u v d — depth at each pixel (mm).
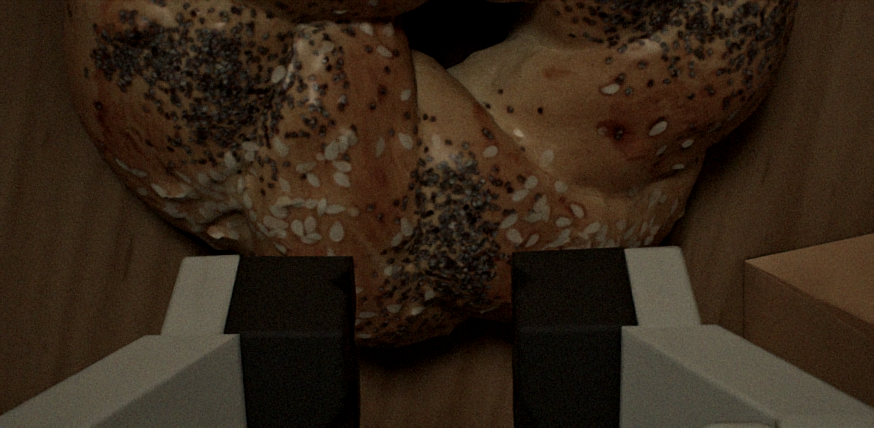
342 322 148
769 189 279
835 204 283
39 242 251
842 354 267
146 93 224
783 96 272
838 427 128
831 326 268
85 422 131
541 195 236
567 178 239
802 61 270
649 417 144
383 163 228
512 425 285
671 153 241
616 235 244
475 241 235
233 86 222
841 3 268
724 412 135
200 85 221
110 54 223
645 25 231
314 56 224
